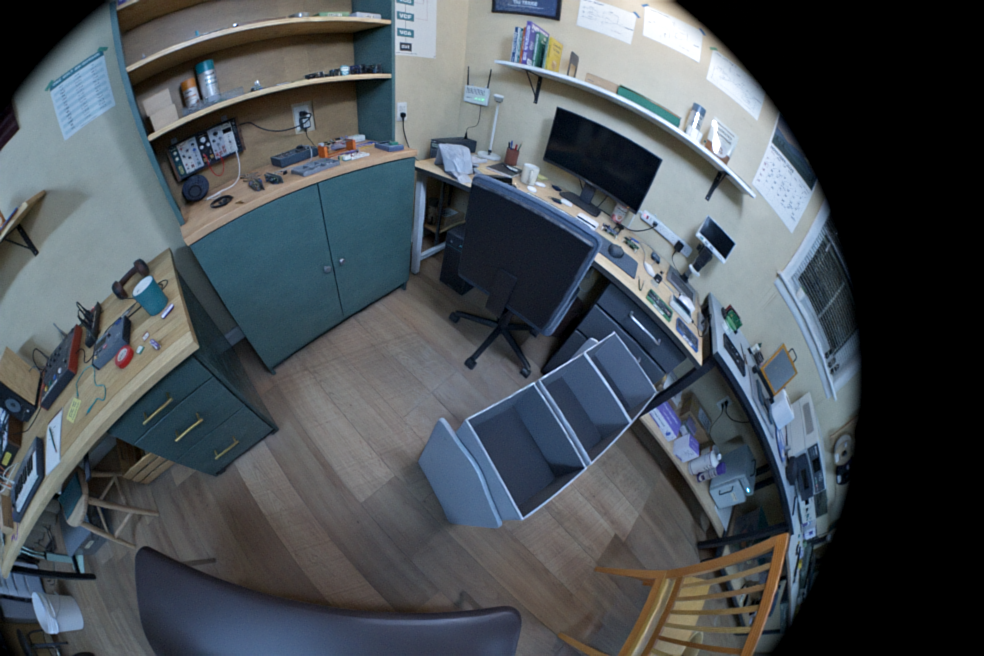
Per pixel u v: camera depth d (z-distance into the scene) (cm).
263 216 71.0
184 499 100.3
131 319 58.9
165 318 57.7
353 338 144.0
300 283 102.7
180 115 43.8
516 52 52.0
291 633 45.1
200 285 105.1
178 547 88.1
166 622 39.4
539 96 74.3
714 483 67.8
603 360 72.2
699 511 82.2
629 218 86.4
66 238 39.9
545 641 67.8
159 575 47.6
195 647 37.2
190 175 65.3
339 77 53.3
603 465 106.9
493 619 47.5
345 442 117.0
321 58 54.6
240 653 39.3
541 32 36.5
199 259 65.5
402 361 136.8
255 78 49.3
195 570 52.6
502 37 54.0
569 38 33.2
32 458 30.1
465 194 163.0
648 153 48.4
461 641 44.5
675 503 89.4
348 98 77.9
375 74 57.7
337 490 106.7
